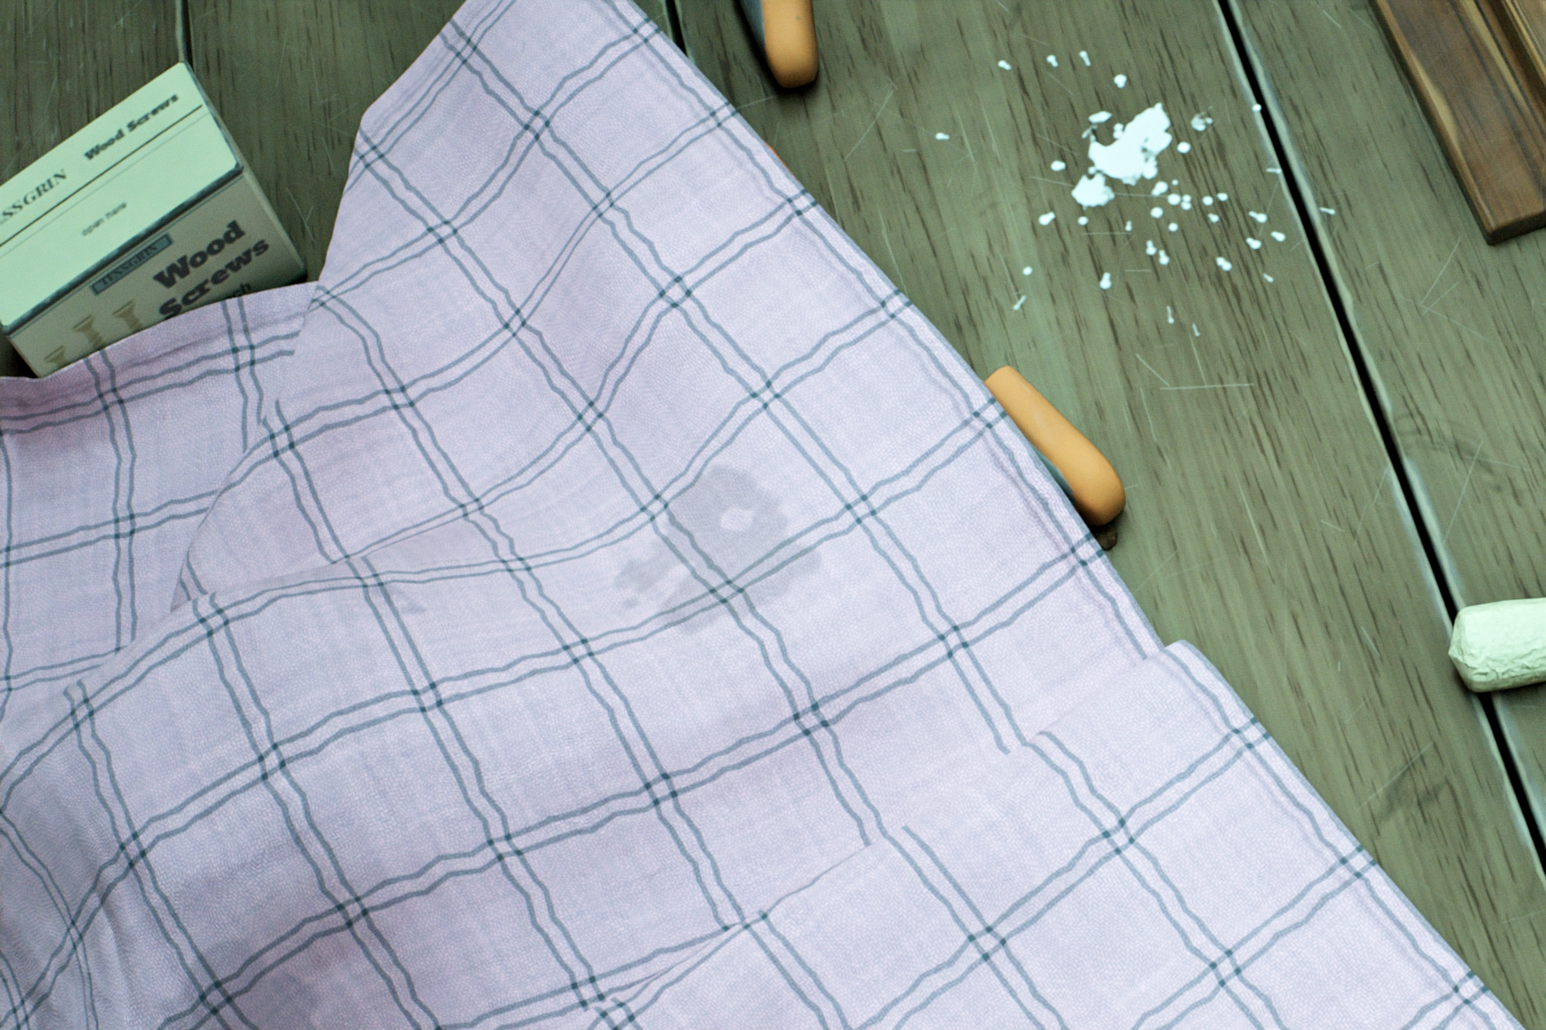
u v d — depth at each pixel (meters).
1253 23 0.832
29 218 0.747
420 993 0.691
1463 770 0.736
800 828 0.728
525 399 0.784
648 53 0.808
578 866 0.704
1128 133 0.815
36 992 0.700
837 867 0.718
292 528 0.741
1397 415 0.778
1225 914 0.721
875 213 0.809
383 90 0.834
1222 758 0.734
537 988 0.701
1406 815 0.732
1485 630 0.728
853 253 0.773
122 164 0.753
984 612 0.748
